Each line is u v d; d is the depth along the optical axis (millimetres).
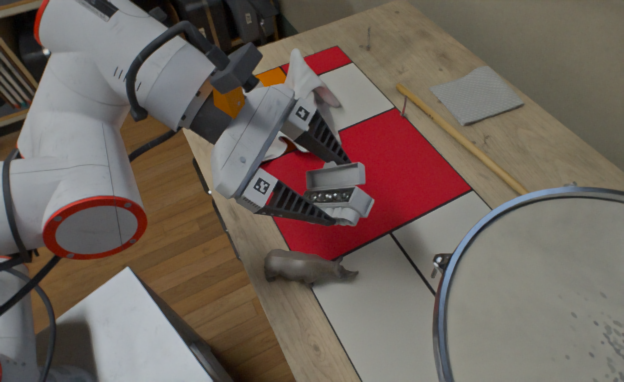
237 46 2094
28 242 317
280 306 563
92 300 764
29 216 306
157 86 351
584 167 673
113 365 693
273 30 1999
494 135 725
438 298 408
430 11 1036
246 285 1371
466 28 946
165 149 1755
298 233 625
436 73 831
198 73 359
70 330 732
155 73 347
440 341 367
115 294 768
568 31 723
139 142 1789
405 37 908
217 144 378
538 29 776
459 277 413
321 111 775
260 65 876
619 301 391
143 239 1497
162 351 702
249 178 395
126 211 334
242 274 1395
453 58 856
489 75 794
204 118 374
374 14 968
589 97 739
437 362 373
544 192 455
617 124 712
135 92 345
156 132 1819
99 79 353
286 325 547
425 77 825
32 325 600
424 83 815
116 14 338
